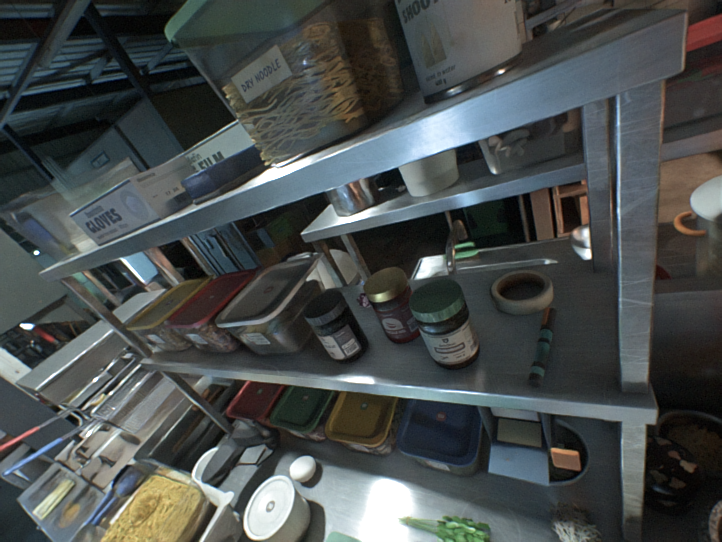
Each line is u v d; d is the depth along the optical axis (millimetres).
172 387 1367
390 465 816
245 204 358
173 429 1243
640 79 177
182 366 813
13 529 2518
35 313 1560
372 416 842
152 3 3742
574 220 2502
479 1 221
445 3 224
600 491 607
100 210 532
